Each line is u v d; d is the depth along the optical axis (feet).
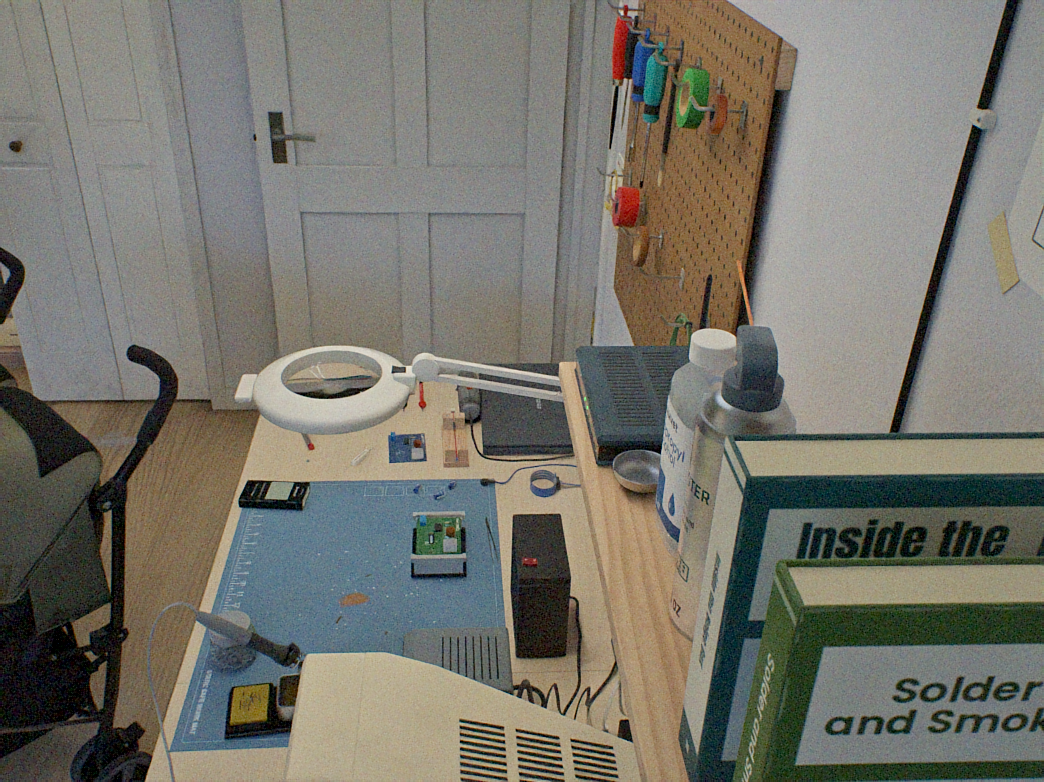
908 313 2.431
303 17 8.888
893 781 1.573
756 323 3.618
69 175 10.032
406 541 5.580
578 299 10.588
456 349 10.692
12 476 5.492
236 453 10.583
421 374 3.971
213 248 10.391
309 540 5.565
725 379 2.060
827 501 1.618
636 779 3.025
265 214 9.744
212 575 5.303
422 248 10.026
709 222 3.982
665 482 2.569
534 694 4.644
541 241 10.065
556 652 4.820
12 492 5.499
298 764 2.787
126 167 10.044
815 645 1.411
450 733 2.941
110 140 9.879
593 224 10.163
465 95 9.320
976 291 2.123
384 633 4.951
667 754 2.053
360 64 9.121
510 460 6.305
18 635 5.970
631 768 3.055
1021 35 1.963
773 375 1.992
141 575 8.877
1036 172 1.907
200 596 8.659
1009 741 1.539
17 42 9.377
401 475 6.146
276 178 9.568
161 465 10.356
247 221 10.263
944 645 1.425
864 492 1.613
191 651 4.826
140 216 10.293
